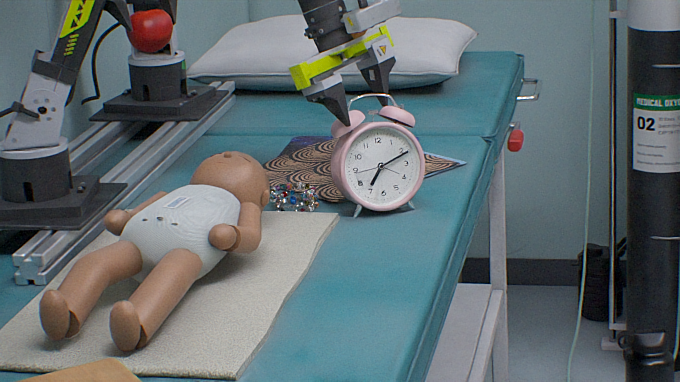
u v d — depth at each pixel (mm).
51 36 2387
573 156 3529
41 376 862
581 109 3491
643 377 2783
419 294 1732
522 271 3636
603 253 3391
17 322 1683
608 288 3374
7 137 1925
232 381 1524
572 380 3114
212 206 1793
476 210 2132
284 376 1528
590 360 3205
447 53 2638
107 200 1986
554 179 3555
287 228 1949
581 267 3403
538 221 3595
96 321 1673
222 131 2501
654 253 3055
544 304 3522
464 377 2510
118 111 2442
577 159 3529
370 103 2607
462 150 2292
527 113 3519
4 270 1881
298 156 2280
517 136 2541
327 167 2218
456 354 2602
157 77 2430
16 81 2255
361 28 1896
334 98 1944
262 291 1735
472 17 3474
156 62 2423
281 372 1538
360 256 1861
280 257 1844
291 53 2660
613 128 3116
